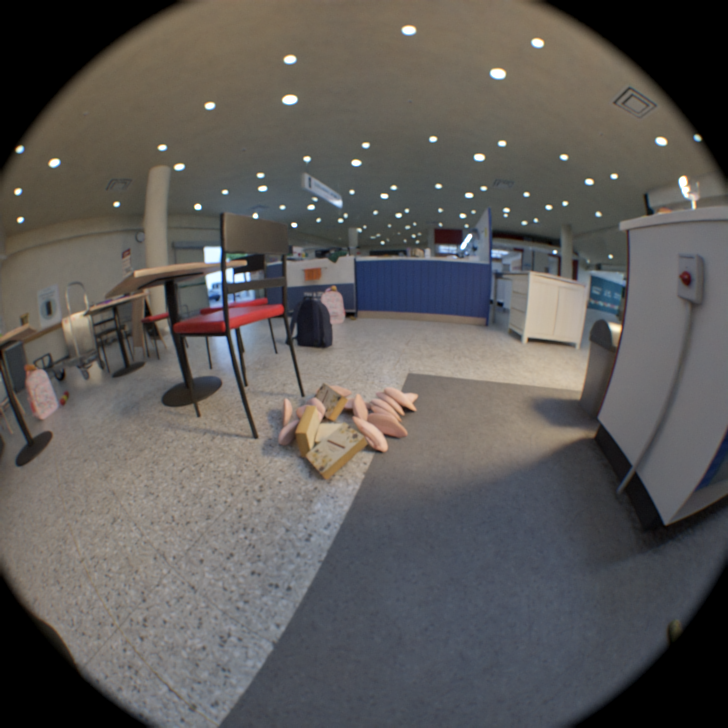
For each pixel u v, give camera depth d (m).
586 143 1.296
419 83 1.378
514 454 0.724
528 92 0.931
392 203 7.062
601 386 0.768
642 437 0.378
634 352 0.463
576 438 0.729
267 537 0.485
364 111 2.114
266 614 0.292
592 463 0.578
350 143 3.122
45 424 0.655
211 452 0.779
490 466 0.691
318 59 0.949
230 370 1.601
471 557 0.412
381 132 2.733
